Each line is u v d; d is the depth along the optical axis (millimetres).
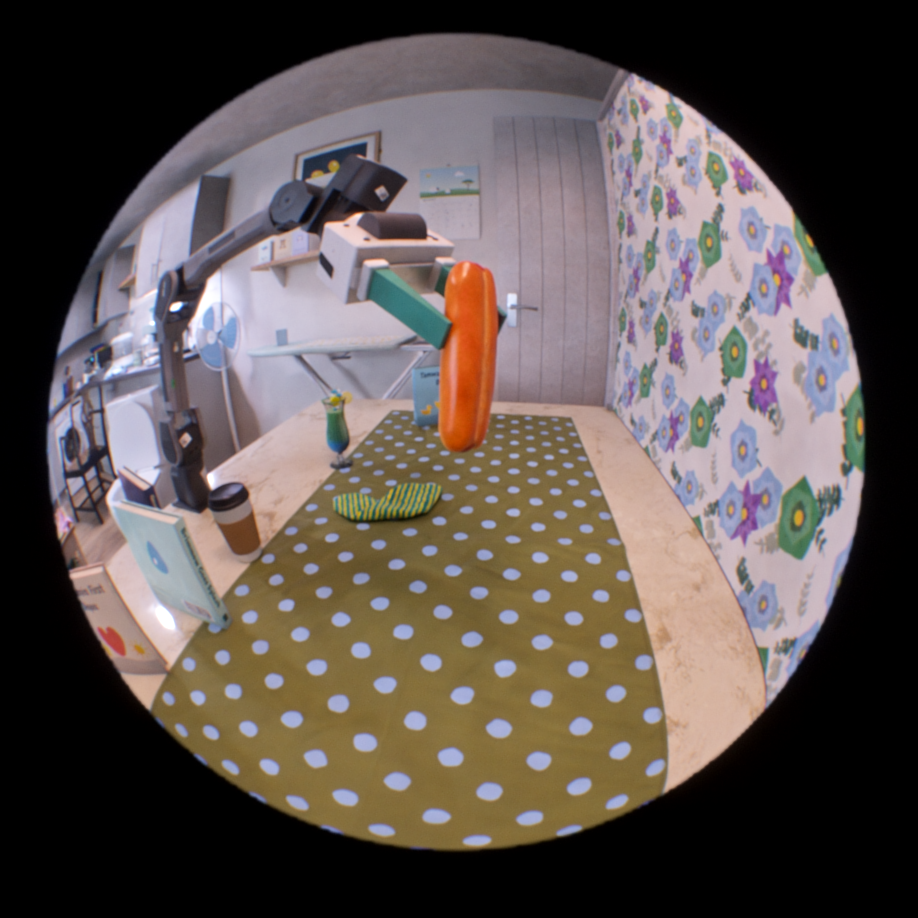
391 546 500
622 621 350
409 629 360
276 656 303
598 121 725
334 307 1857
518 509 587
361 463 754
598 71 711
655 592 384
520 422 979
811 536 201
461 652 331
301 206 320
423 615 381
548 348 1562
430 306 254
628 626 341
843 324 115
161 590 319
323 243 294
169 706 174
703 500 485
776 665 176
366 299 287
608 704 250
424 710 263
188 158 1096
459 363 260
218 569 420
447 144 1422
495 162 1295
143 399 1340
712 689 222
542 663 311
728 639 278
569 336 1514
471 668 311
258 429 2234
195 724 173
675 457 612
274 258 1659
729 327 395
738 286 348
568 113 1219
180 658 255
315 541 503
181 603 319
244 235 354
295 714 238
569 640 336
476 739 232
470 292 253
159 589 319
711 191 331
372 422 997
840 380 153
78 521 1358
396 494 594
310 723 232
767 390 314
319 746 209
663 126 369
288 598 389
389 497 587
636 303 815
